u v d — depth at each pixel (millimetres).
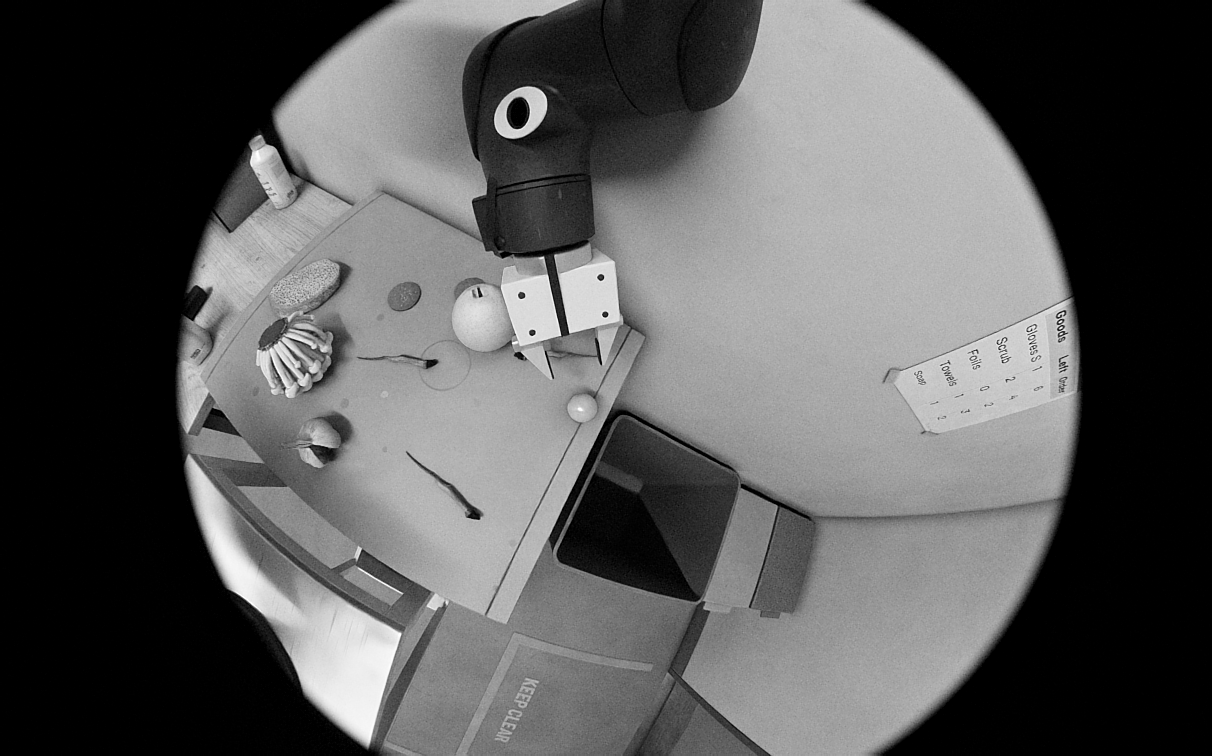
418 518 242
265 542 136
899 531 637
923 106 75
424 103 190
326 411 226
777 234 226
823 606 715
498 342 302
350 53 110
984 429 245
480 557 255
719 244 263
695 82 85
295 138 229
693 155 194
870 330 255
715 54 67
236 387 164
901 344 244
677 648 1124
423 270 328
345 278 274
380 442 248
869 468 499
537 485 307
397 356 279
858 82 89
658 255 307
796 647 681
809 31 75
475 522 266
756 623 900
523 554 274
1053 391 125
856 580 673
